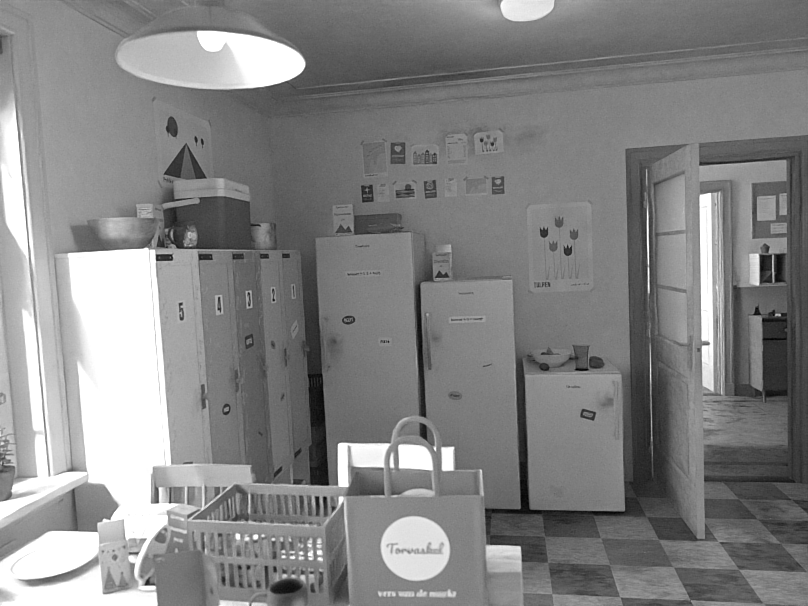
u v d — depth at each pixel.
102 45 2.654
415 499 1.460
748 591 2.848
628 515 3.715
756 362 6.204
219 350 2.706
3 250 2.216
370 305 3.817
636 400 4.205
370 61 3.651
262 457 3.124
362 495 1.656
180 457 2.359
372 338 3.830
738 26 3.362
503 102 4.221
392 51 3.494
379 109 4.370
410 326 3.784
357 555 1.485
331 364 3.889
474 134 4.268
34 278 2.213
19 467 2.274
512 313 3.693
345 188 4.455
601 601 2.825
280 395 3.396
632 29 3.328
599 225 4.175
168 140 3.148
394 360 3.817
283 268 3.502
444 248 4.113
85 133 2.526
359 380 3.865
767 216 6.282
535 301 4.286
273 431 3.271
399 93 4.283
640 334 4.171
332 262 3.837
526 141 4.215
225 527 1.539
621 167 4.123
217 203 2.937
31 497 2.060
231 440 2.789
